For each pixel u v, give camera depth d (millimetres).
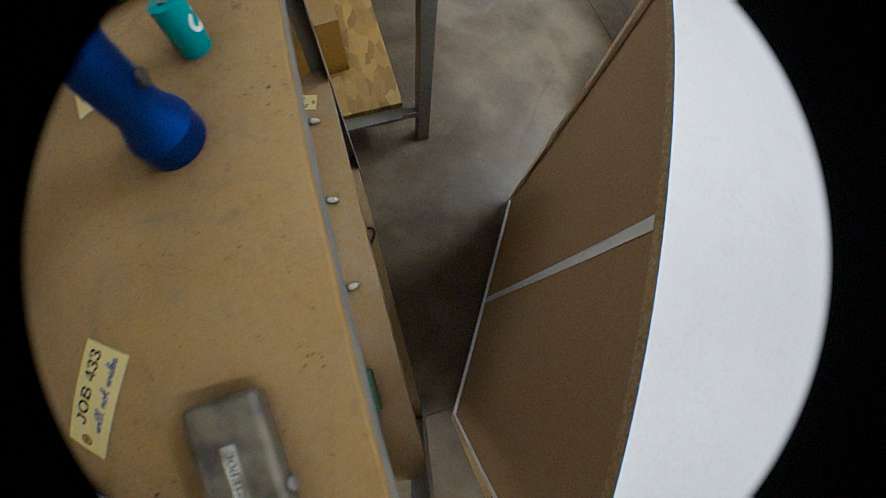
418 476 545
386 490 184
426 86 963
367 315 597
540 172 849
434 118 1262
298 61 985
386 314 598
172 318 199
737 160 295
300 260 209
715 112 305
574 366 385
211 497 163
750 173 293
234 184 218
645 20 427
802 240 281
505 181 1218
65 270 203
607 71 542
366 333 590
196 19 218
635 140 388
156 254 207
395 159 1224
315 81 692
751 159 296
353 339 220
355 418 191
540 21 1379
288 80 235
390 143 1237
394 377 577
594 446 295
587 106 608
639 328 274
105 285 202
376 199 1191
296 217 214
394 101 1070
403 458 550
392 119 1077
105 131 225
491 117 1270
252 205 215
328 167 652
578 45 1358
